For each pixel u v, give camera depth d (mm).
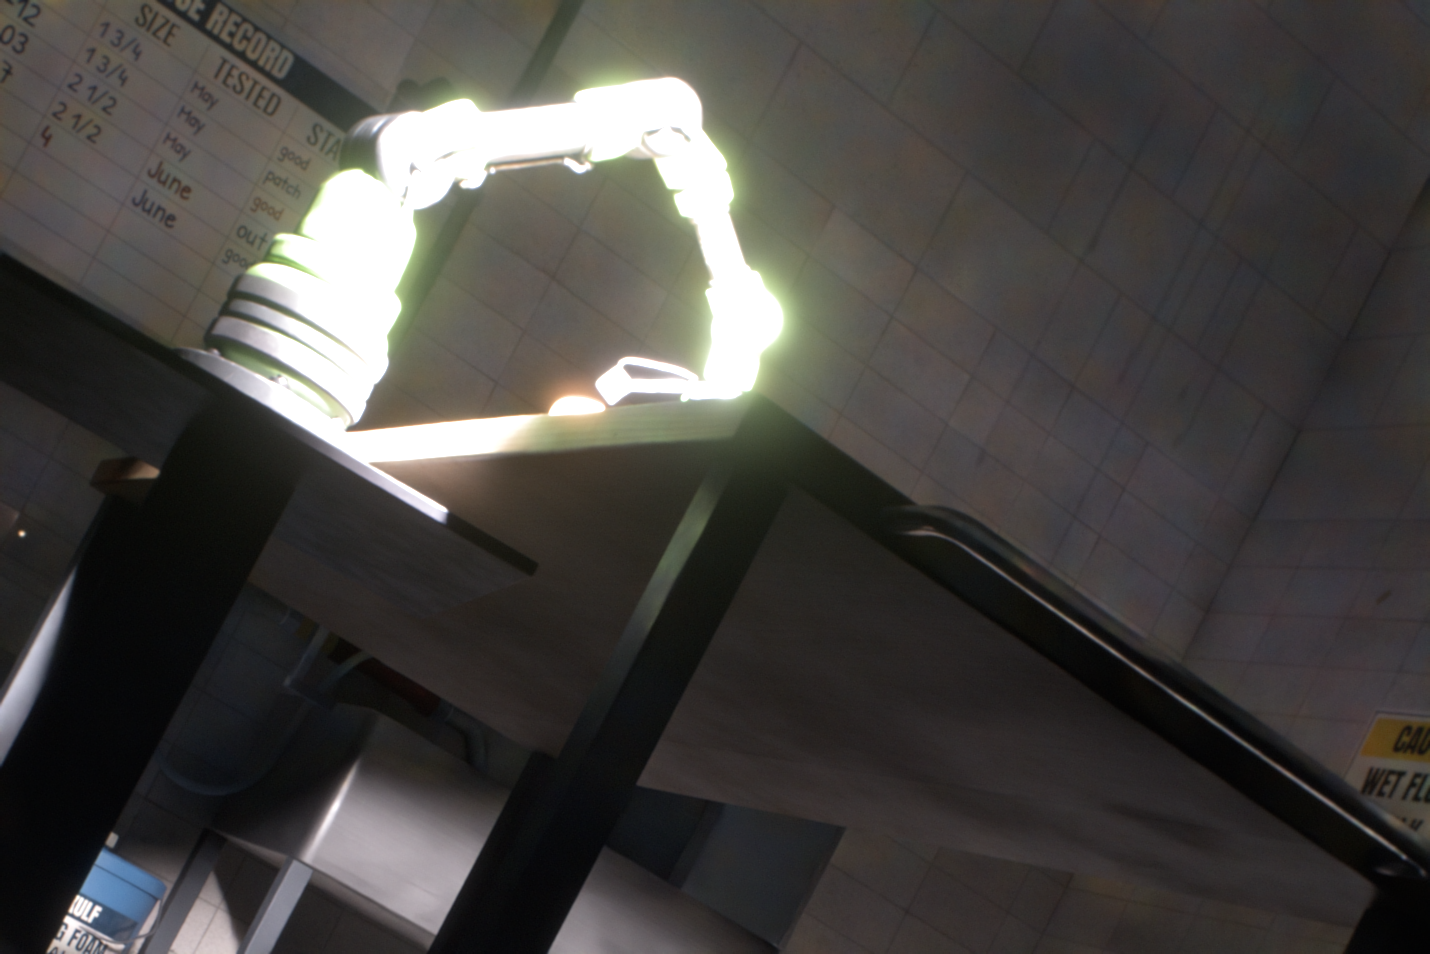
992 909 5526
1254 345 5582
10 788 2102
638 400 5041
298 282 2123
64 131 4535
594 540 2029
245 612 4797
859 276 5189
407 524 2054
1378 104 5619
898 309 5235
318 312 2116
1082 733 1845
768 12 5035
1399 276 5614
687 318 5057
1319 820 1811
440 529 2009
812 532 1700
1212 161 5475
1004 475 5386
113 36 4545
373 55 4741
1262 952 4976
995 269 5309
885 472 5276
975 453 5351
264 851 4547
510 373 4931
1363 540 5298
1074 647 1712
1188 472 5566
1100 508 5489
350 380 2150
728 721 2461
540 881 1607
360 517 2122
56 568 4648
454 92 2534
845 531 1659
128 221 4600
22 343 2136
